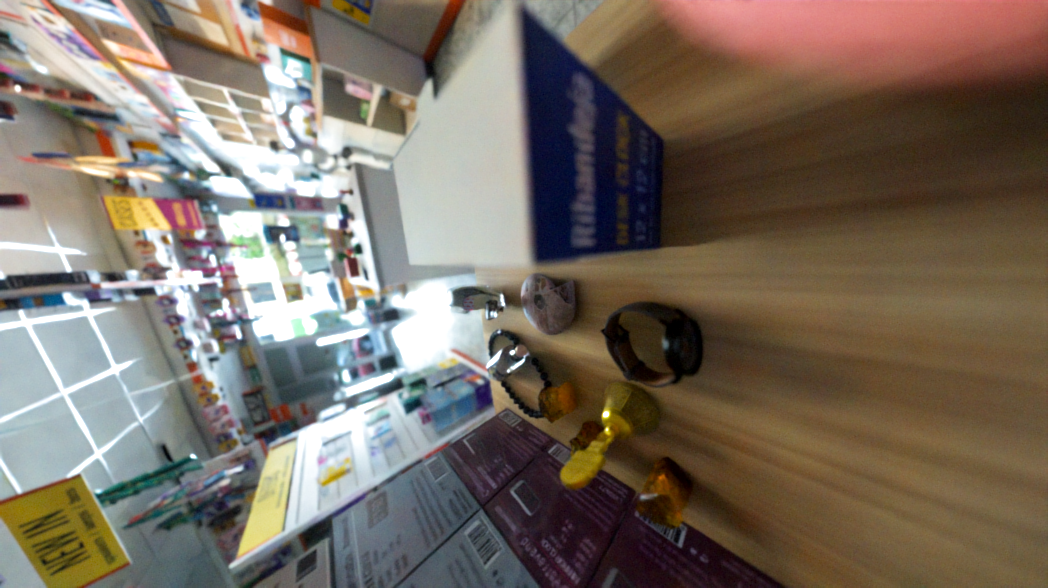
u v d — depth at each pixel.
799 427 0.137
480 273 0.382
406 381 2.322
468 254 0.110
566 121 0.084
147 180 3.149
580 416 0.276
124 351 2.204
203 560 2.435
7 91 1.355
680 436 0.192
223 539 2.362
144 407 2.259
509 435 0.337
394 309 5.133
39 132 1.902
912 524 0.111
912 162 0.094
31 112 1.874
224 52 1.741
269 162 3.533
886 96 0.095
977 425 0.094
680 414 0.189
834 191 0.111
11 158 1.668
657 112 0.159
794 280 0.127
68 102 1.492
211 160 3.061
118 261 2.386
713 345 0.163
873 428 0.115
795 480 0.142
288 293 5.141
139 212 2.370
